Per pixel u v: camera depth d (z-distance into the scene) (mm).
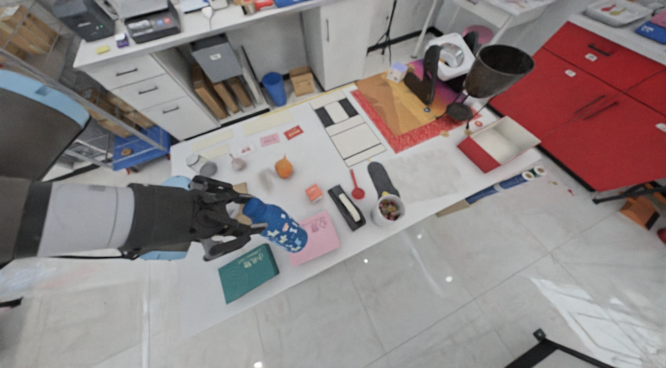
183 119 1573
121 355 1125
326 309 1181
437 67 661
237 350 1110
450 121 732
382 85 844
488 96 567
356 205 547
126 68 1138
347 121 754
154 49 1110
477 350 1060
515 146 662
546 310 1127
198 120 1640
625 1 1122
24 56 1095
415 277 1238
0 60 1041
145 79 1231
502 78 495
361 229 561
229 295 459
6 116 143
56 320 1222
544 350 1007
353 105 797
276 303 1208
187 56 1626
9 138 143
